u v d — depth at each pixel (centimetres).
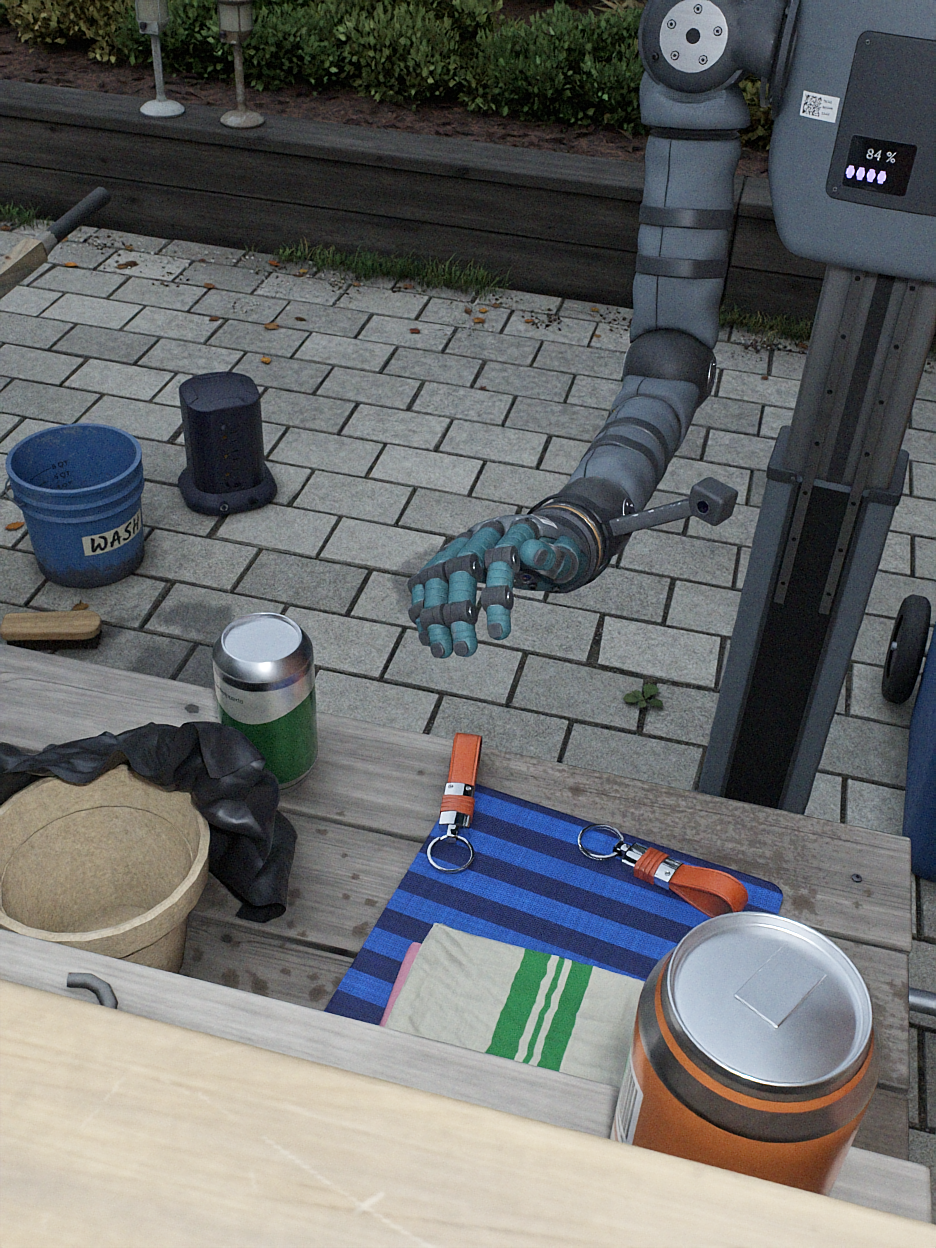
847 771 222.4
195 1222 29.1
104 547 247.9
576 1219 29.5
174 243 384.8
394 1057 46.0
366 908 82.2
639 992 76.6
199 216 383.0
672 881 83.1
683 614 255.0
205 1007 47.2
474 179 353.2
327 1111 31.3
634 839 87.4
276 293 360.8
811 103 98.8
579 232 356.3
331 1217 29.3
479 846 86.3
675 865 83.9
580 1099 45.0
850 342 125.6
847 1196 42.7
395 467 292.6
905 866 86.8
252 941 79.8
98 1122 30.8
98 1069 31.9
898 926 82.9
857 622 143.7
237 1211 29.3
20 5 432.5
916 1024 183.5
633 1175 30.4
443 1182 30.1
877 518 135.3
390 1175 30.1
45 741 92.6
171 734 77.7
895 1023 77.2
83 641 239.0
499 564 72.2
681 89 101.5
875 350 124.9
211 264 374.3
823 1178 34.9
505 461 296.5
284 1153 30.4
